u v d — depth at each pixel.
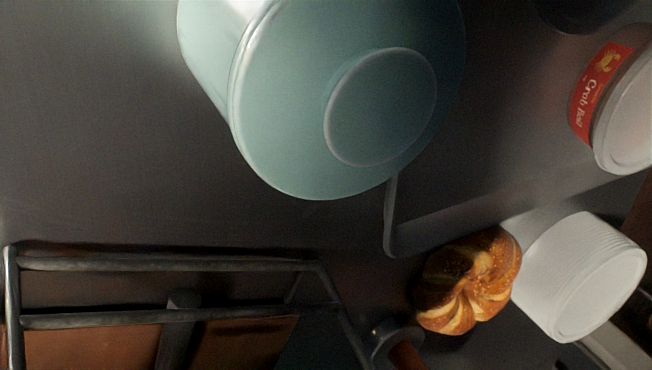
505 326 0.610
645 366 2.177
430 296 0.455
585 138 0.430
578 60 0.413
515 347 0.654
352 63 0.205
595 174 0.487
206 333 0.358
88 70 0.254
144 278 0.334
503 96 0.395
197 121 0.294
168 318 0.287
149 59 0.264
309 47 0.197
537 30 0.375
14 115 0.249
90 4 0.239
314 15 0.193
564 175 0.478
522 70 0.389
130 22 0.251
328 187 0.241
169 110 0.283
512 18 0.358
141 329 0.329
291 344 0.441
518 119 0.417
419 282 0.463
